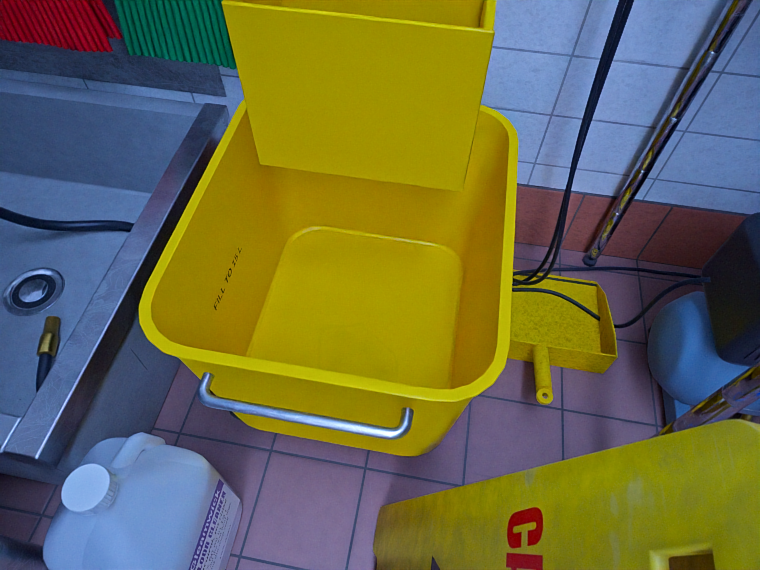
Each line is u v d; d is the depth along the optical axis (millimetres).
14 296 920
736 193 869
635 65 722
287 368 491
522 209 977
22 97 910
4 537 530
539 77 762
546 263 1023
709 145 804
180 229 584
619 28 581
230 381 563
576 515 320
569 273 1010
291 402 591
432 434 621
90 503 487
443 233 906
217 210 656
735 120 762
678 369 737
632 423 845
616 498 291
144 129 920
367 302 862
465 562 445
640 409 858
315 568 725
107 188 1065
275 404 611
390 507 710
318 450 816
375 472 798
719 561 220
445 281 888
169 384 860
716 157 819
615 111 785
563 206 778
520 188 936
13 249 978
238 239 728
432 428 591
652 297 981
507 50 737
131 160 990
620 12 563
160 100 898
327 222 939
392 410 549
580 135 689
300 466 802
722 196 879
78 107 906
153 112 885
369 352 811
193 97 907
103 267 957
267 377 528
